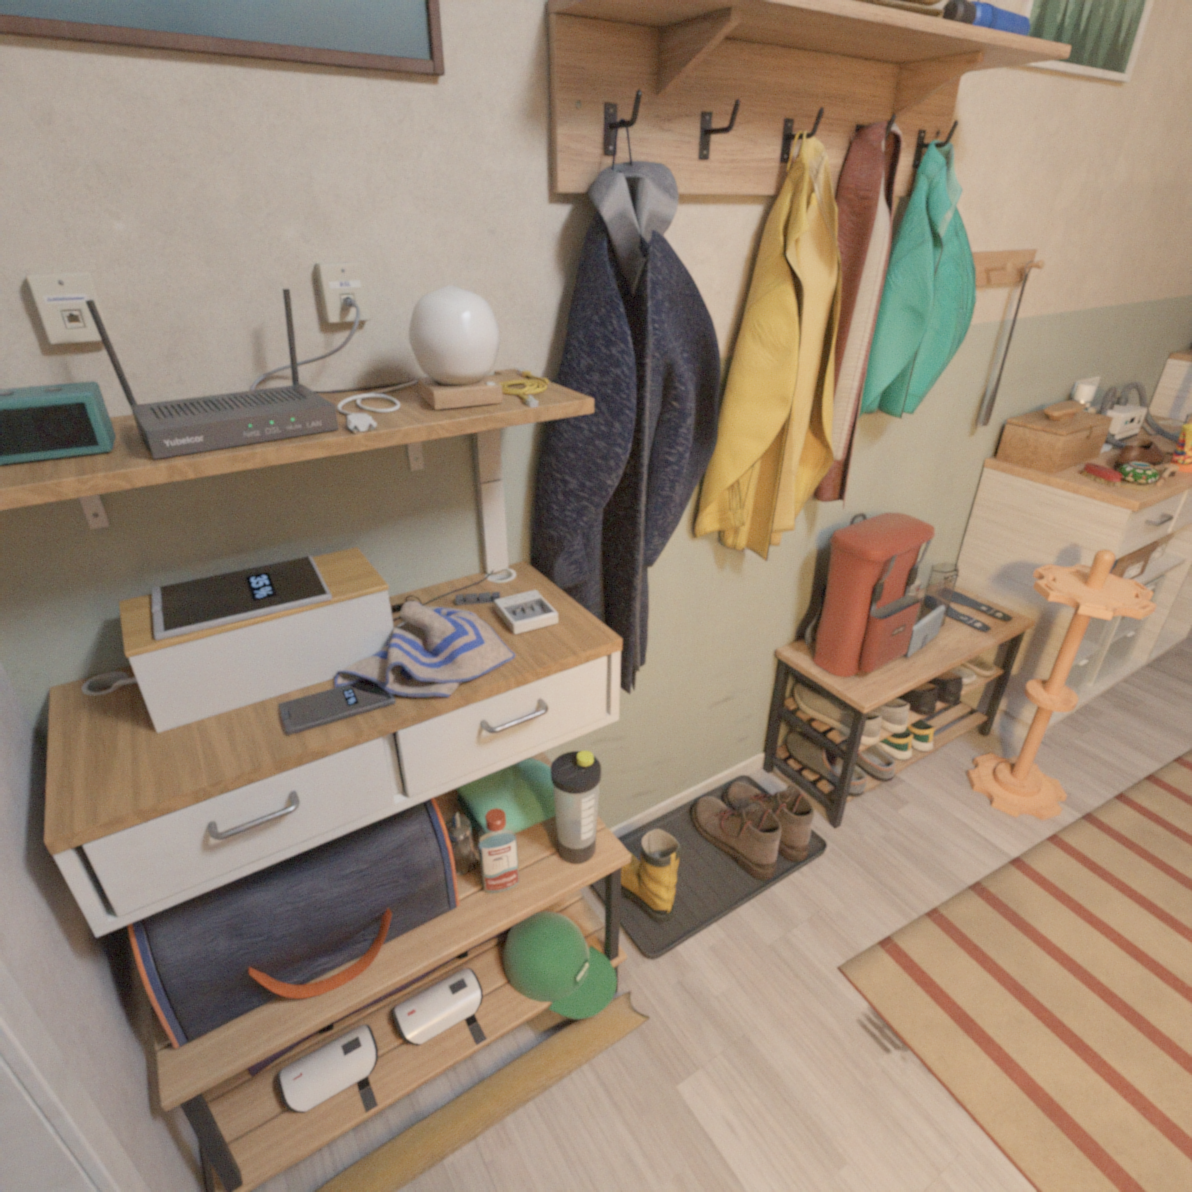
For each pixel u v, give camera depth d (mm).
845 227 1471
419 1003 1442
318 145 969
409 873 1196
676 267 1231
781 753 2226
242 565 1145
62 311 878
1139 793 2187
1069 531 2102
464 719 1076
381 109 991
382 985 1181
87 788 882
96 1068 888
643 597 1527
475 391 1009
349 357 1103
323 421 897
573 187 1158
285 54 895
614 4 995
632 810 2011
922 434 2024
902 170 1533
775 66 1266
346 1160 1346
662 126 1197
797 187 1322
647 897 1777
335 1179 1274
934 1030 1559
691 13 1041
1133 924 1790
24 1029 668
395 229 1064
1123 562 2215
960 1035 1550
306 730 980
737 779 2209
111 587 1054
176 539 1076
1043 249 1974
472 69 1032
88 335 900
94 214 874
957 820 2093
